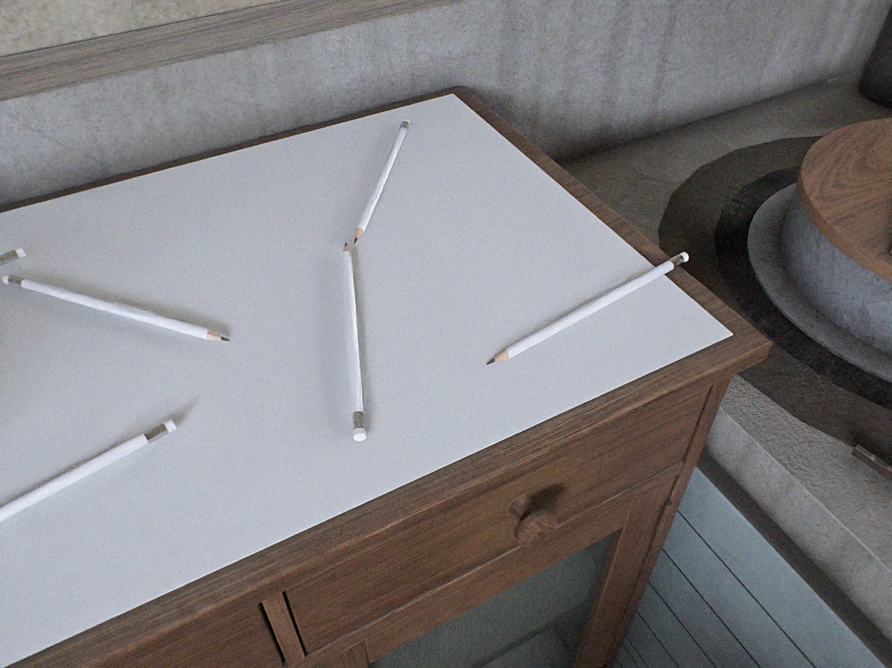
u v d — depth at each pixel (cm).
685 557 73.4
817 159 74.6
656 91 91.6
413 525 41.2
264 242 57.2
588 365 47.8
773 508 61.8
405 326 50.4
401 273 54.4
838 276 67.9
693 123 98.1
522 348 48.4
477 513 47.0
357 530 39.7
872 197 69.7
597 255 55.8
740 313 71.8
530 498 48.8
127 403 45.7
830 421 62.3
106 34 57.7
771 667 66.7
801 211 72.2
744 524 62.9
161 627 36.0
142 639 35.6
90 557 38.3
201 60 62.4
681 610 77.9
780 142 94.5
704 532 68.8
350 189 62.3
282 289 53.3
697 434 56.4
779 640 64.2
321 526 39.9
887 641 55.1
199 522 39.8
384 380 46.9
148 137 64.4
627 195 86.3
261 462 42.5
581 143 91.0
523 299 52.3
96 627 36.0
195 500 40.7
